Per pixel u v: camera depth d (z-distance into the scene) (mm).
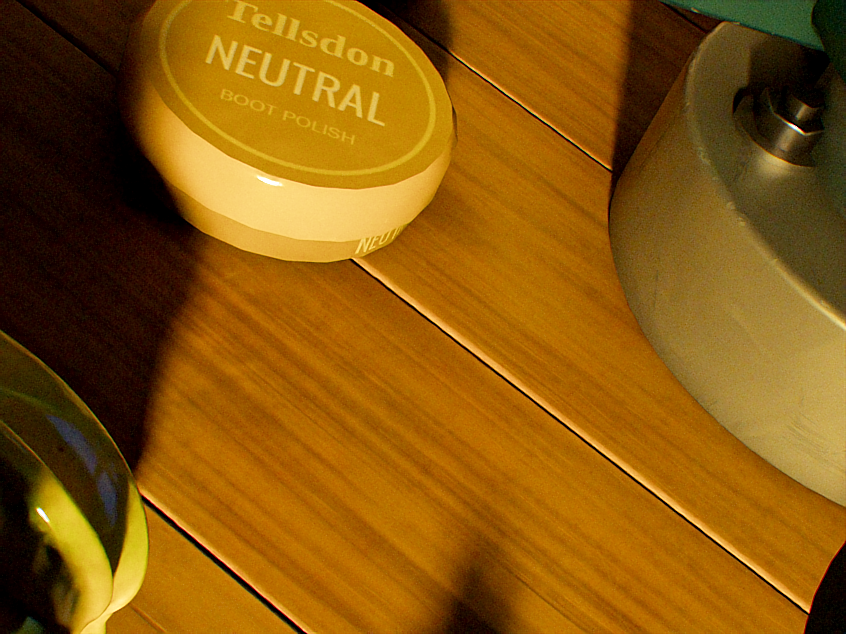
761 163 381
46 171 367
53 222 357
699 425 383
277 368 350
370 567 323
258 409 341
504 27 469
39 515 237
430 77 396
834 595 96
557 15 484
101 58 399
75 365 332
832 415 364
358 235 368
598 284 406
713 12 377
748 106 392
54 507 237
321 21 396
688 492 367
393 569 325
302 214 357
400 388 359
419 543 331
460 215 405
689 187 379
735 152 380
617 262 408
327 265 377
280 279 369
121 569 257
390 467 342
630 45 486
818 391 363
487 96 443
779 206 371
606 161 442
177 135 354
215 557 313
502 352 377
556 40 474
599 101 461
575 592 337
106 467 266
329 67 384
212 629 301
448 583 327
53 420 267
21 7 402
